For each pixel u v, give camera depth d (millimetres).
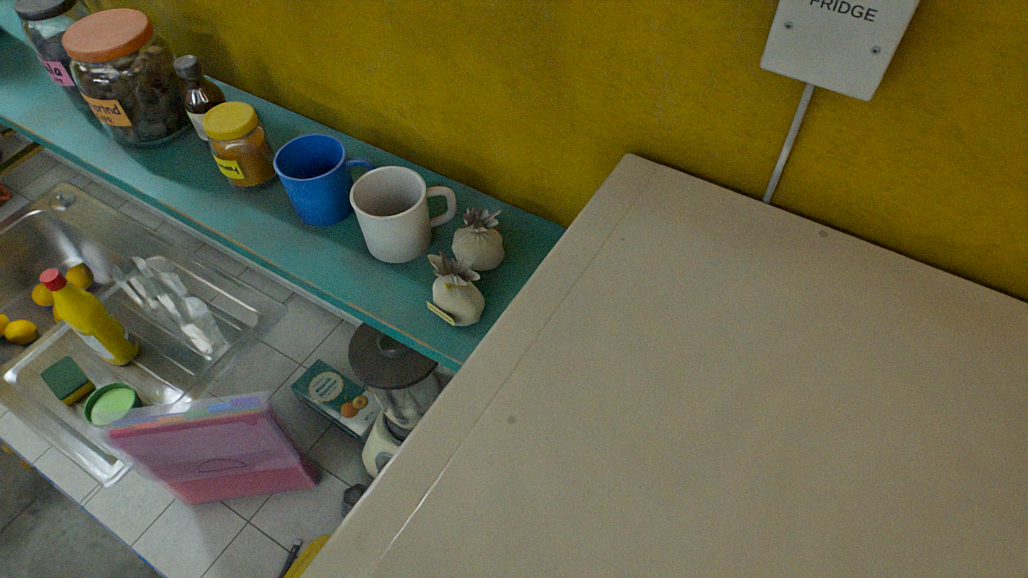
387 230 716
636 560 404
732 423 461
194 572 1102
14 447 1244
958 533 412
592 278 543
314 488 1193
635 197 603
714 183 631
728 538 412
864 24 424
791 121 541
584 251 562
